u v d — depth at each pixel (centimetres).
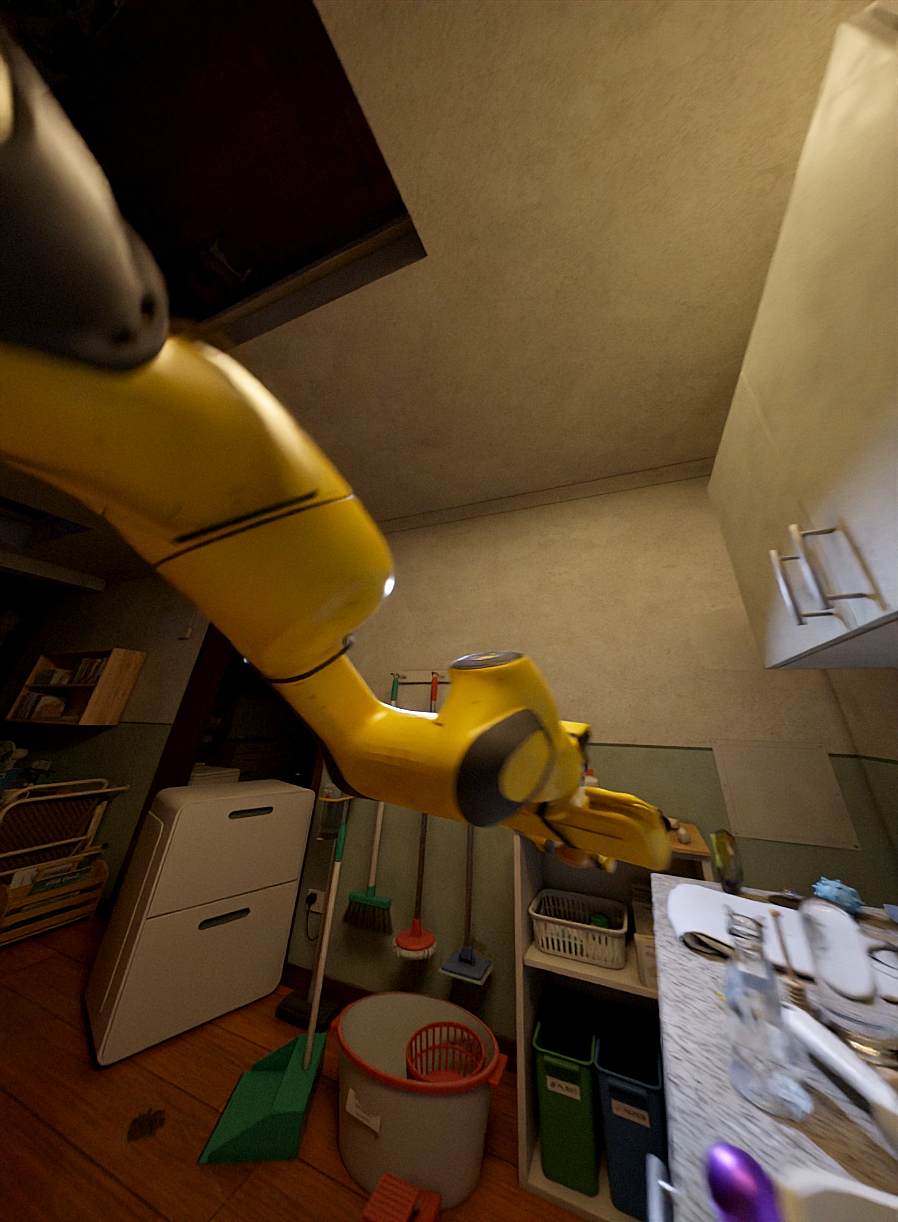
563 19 65.3
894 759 99.8
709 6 63.7
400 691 186.1
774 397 63.9
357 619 21.5
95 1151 91.0
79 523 247.7
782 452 64.1
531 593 182.2
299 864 161.1
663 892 72.0
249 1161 89.7
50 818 202.8
